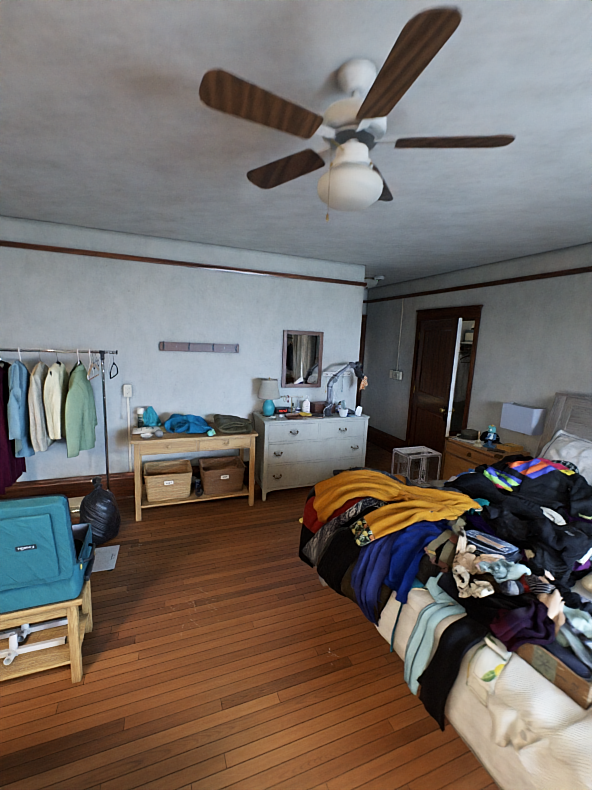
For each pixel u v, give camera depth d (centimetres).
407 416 518.8
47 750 143.5
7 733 148.9
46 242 307.7
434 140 118.9
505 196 214.2
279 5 97.7
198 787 133.9
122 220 292.5
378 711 164.3
